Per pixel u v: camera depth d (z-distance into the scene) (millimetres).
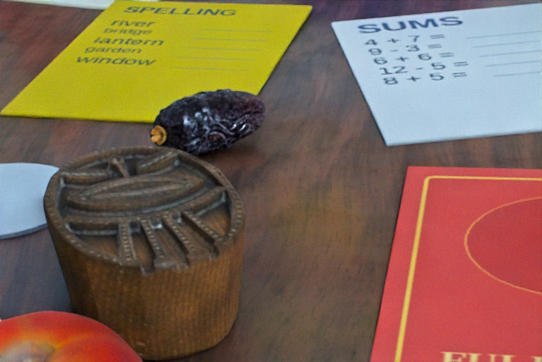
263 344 428
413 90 602
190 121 542
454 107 583
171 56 654
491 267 459
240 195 522
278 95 610
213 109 546
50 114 600
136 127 586
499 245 473
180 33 681
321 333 432
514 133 560
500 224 486
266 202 516
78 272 421
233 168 544
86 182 458
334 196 518
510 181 516
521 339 419
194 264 406
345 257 475
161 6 719
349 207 509
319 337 430
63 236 422
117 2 728
